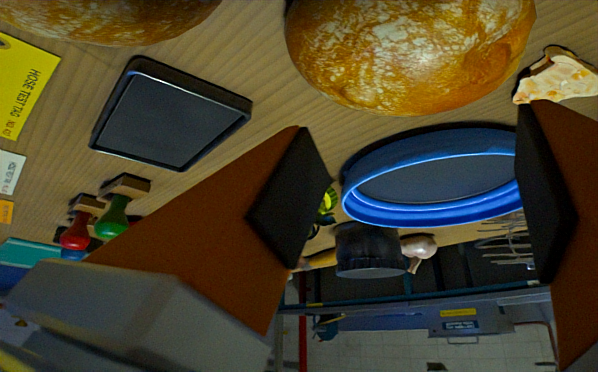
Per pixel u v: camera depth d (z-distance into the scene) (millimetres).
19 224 467
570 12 143
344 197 287
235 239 51
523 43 122
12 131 236
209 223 52
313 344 2946
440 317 1798
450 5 97
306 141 73
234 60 180
